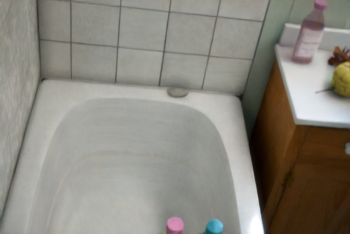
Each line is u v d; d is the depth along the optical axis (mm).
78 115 1762
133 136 1889
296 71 1613
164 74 1812
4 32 1227
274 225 1807
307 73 1613
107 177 1969
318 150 1566
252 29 1699
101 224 1876
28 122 1626
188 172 1939
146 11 1644
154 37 1710
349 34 1684
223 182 1672
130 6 1631
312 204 1739
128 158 1943
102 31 1689
